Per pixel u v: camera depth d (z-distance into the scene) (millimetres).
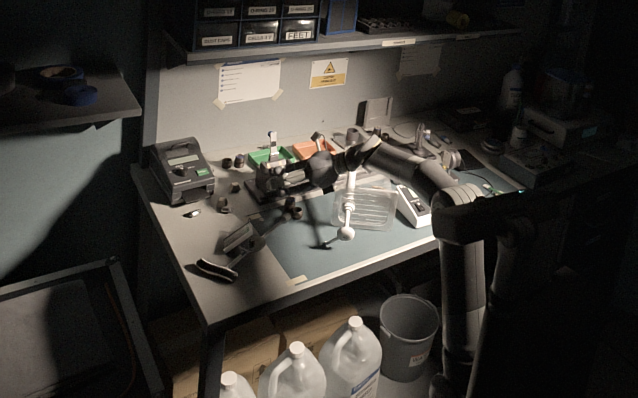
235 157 1771
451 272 1155
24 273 1623
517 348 975
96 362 1311
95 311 1465
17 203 1563
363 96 2176
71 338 1362
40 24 1482
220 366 1284
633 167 2222
